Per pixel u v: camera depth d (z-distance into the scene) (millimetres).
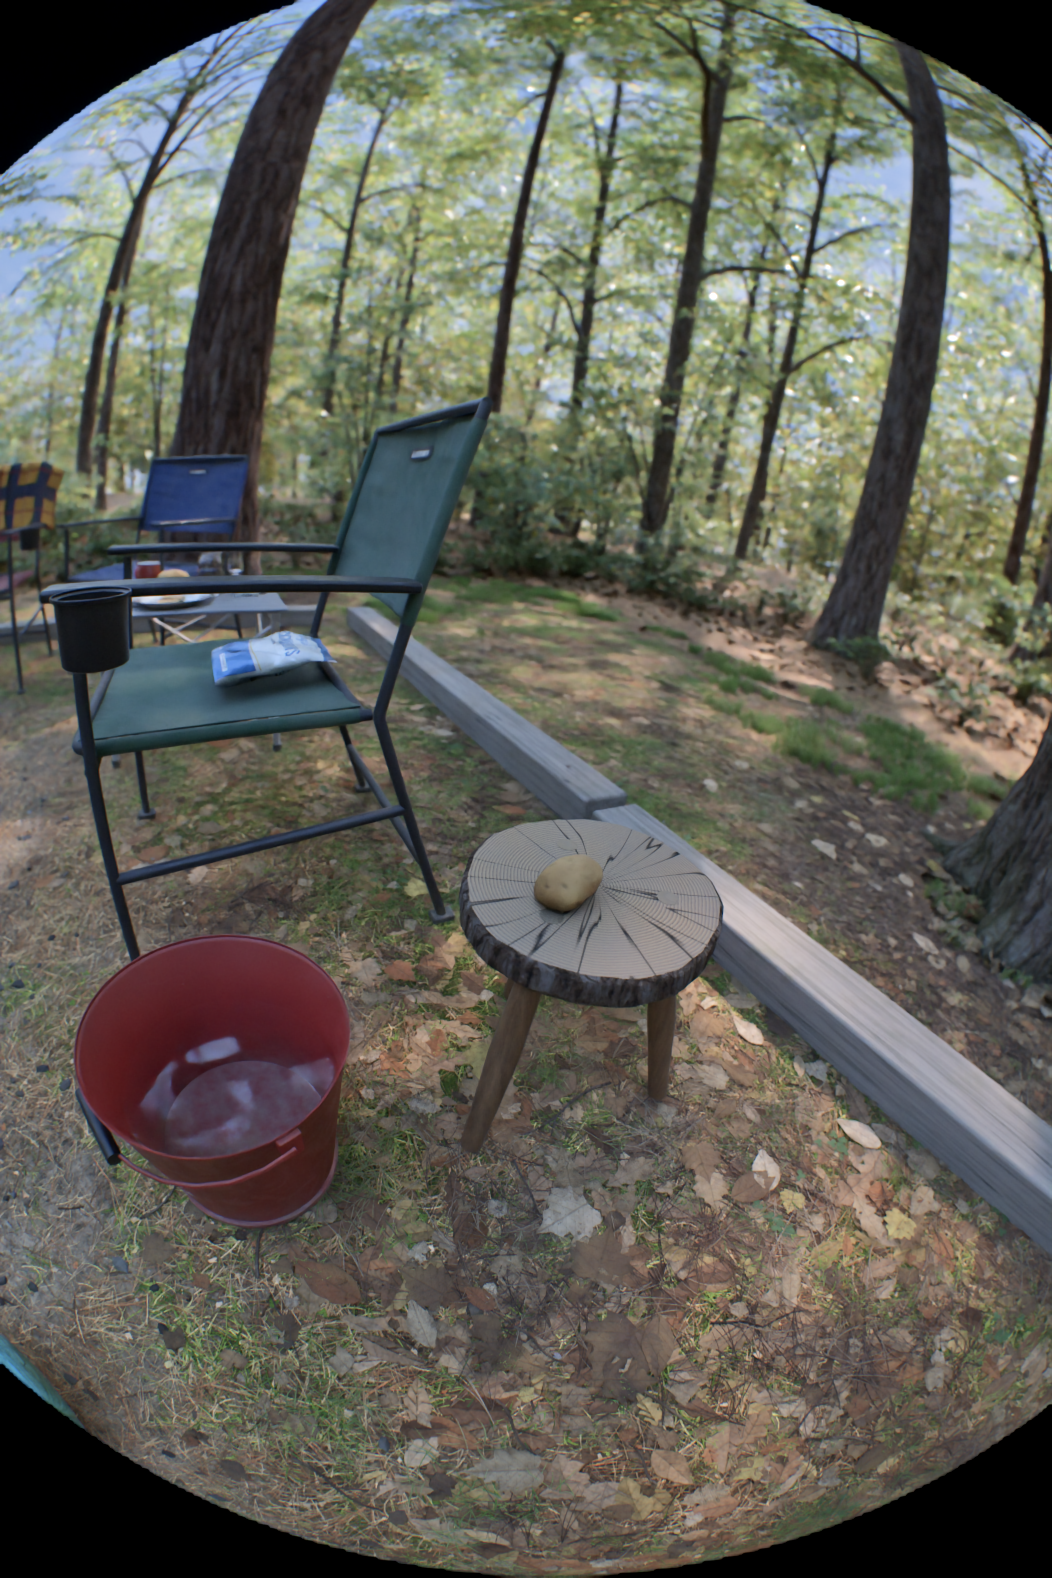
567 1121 706
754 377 13936
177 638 2501
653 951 539
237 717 761
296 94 1718
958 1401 274
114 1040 474
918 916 1280
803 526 21053
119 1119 417
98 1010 457
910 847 1637
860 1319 436
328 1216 523
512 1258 519
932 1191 600
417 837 944
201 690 912
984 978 1066
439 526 735
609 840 721
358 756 1325
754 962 979
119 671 901
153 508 2076
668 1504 232
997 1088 682
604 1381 387
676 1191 621
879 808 1887
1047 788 1160
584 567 7447
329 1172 565
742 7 1587
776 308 5444
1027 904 1084
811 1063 838
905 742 2648
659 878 659
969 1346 354
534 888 576
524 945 522
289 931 950
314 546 1112
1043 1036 891
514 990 584
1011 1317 372
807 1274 507
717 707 2648
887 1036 792
